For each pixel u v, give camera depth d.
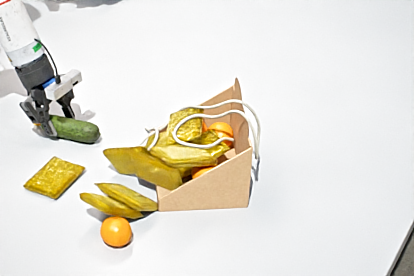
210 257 1.617
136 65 2.196
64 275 1.561
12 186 1.768
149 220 1.697
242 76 2.173
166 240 1.651
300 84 2.152
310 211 1.741
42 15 2.404
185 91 2.102
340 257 1.631
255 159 1.881
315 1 2.550
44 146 1.889
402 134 1.985
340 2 2.552
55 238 1.643
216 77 2.163
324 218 1.725
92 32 2.333
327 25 2.425
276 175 1.836
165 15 2.435
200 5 2.497
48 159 1.850
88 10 2.441
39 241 1.634
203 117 1.886
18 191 1.755
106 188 1.692
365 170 1.864
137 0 2.507
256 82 2.151
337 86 2.151
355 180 1.833
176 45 2.292
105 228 1.603
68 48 2.255
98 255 1.608
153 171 1.699
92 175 1.810
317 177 1.836
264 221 1.709
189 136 1.754
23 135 1.920
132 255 1.612
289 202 1.762
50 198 1.741
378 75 2.205
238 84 1.770
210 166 1.716
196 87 2.120
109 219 1.615
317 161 1.884
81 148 1.888
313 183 1.818
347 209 1.751
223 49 2.285
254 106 2.059
